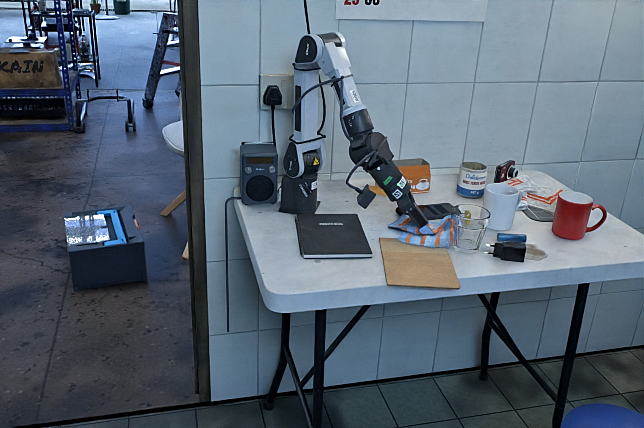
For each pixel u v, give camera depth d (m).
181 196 3.152
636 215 2.104
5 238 2.930
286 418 1.931
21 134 4.352
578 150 1.938
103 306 2.449
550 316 2.195
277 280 1.245
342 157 1.750
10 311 2.389
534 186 1.685
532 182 1.695
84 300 2.481
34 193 3.427
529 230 1.517
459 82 1.748
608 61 1.836
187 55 1.540
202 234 1.744
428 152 1.811
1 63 4.215
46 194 3.422
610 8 1.768
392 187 1.375
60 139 4.292
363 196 1.391
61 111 4.597
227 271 1.704
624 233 1.526
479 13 1.671
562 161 1.940
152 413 1.925
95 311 2.415
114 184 3.597
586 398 2.081
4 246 2.859
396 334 2.057
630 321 2.306
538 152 1.905
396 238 1.434
